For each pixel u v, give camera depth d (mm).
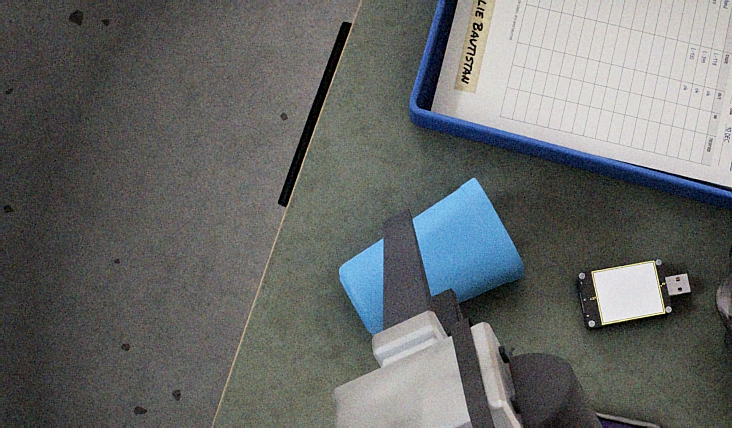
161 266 1941
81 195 1945
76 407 1905
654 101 1077
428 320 563
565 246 1064
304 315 1042
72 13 1980
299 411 1032
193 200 1957
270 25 2000
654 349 1058
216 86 1982
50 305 1921
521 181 1068
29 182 1942
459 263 997
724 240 1074
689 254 1070
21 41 1969
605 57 1079
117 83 1971
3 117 1952
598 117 1072
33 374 1906
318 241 1050
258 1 2004
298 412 1032
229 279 1946
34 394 1902
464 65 1069
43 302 1921
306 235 1050
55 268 1929
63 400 1905
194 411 1917
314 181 1056
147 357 1922
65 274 1928
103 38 1979
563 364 544
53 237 1934
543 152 1053
